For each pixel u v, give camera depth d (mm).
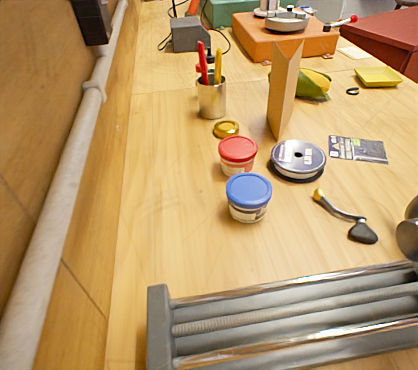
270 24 794
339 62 790
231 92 690
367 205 413
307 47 801
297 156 480
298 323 289
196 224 402
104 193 359
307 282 287
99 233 319
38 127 214
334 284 317
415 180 445
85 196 292
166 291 271
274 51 504
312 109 614
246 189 385
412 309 294
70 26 318
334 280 290
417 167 466
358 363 272
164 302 262
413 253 213
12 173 174
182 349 277
